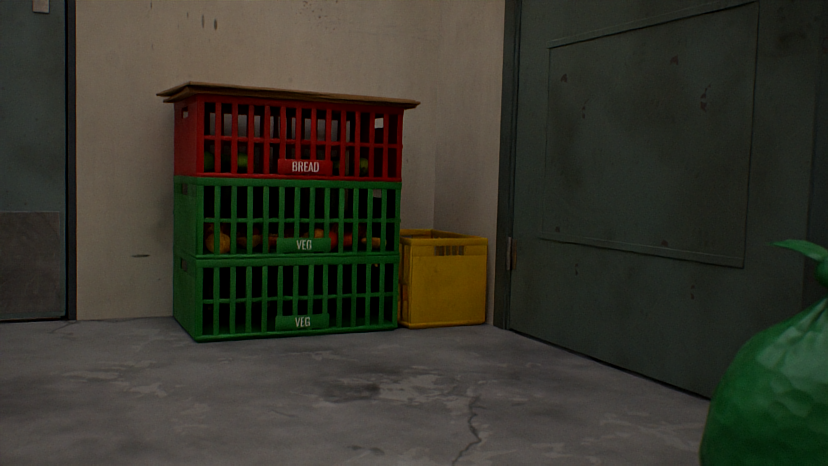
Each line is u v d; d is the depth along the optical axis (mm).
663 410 1632
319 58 2659
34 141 2310
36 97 2303
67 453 1290
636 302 1910
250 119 2136
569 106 2148
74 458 1269
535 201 2297
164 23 2436
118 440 1358
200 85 2027
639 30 1896
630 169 1927
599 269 2036
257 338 2199
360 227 2478
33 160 2313
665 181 1819
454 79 2740
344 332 2311
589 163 2071
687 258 1754
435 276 2419
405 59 2795
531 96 2313
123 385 1699
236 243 2274
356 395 1675
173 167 2482
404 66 2795
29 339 2114
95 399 1591
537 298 2291
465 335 2339
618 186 1967
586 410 1616
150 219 2464
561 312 2185
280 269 2205
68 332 2217
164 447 1331
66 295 2424
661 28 1829
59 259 2363
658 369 1843
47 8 2293
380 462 1291
